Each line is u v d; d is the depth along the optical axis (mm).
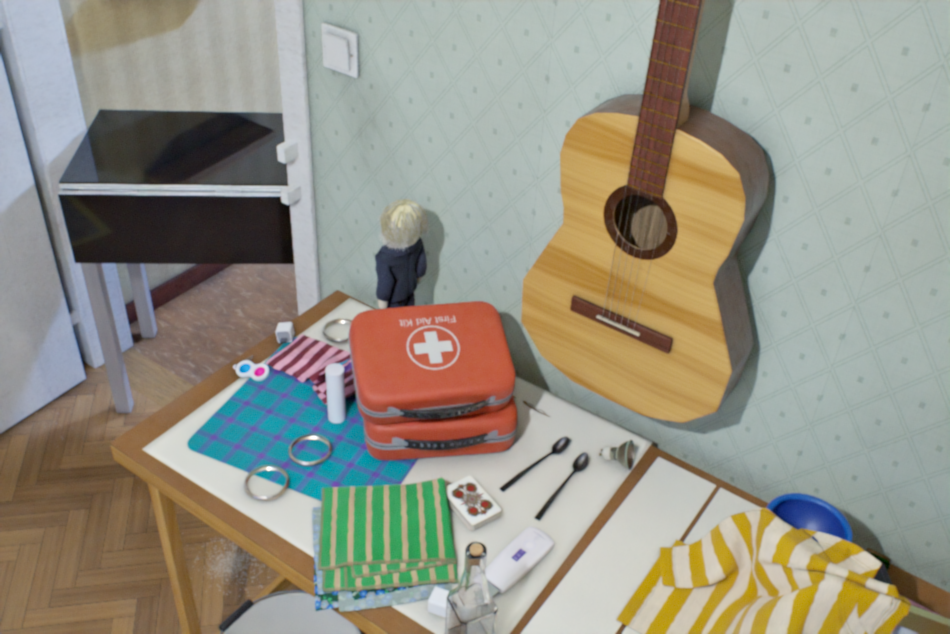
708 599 1384
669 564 1422
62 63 2405
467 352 1531
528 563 1403
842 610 1217
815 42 1191
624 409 1691
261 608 1981
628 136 1270
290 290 3273
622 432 1658
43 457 2600
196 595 2277
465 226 1703
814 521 1378
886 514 1471
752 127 1294
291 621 2030
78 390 2819
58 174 2522
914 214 1222
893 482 1436
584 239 1397
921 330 1293
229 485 1511
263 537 1434
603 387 1518
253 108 3182
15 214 2430
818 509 1374
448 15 1501
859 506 1494
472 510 1476
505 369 1522
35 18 2298
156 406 2784
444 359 1517
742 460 1589
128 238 2363
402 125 1674
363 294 1970
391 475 1545
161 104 2855
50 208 2566
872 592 1211
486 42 1483
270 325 3114
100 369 2898
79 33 2536
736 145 1235
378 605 1347
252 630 1988
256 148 2467
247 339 3050
